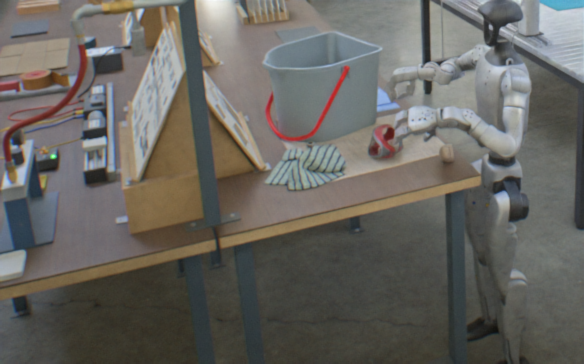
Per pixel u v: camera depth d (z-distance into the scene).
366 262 3.221
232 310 2.912
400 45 6.027
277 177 2.189
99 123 2.421
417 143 2.406
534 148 4.258
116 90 2.856
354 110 2.467
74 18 1.660
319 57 2.660
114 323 2.831
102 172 2.167
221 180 2.180
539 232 3.437
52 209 2.009
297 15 3.826
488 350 2.699
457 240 2.280
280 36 3.480
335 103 2.402
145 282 3.079
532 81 5.252
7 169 1.792
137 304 2.942
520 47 3.738
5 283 1.703
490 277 2.702
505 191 2.409
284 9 3.732
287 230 1.980
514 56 2.365
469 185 2.205
